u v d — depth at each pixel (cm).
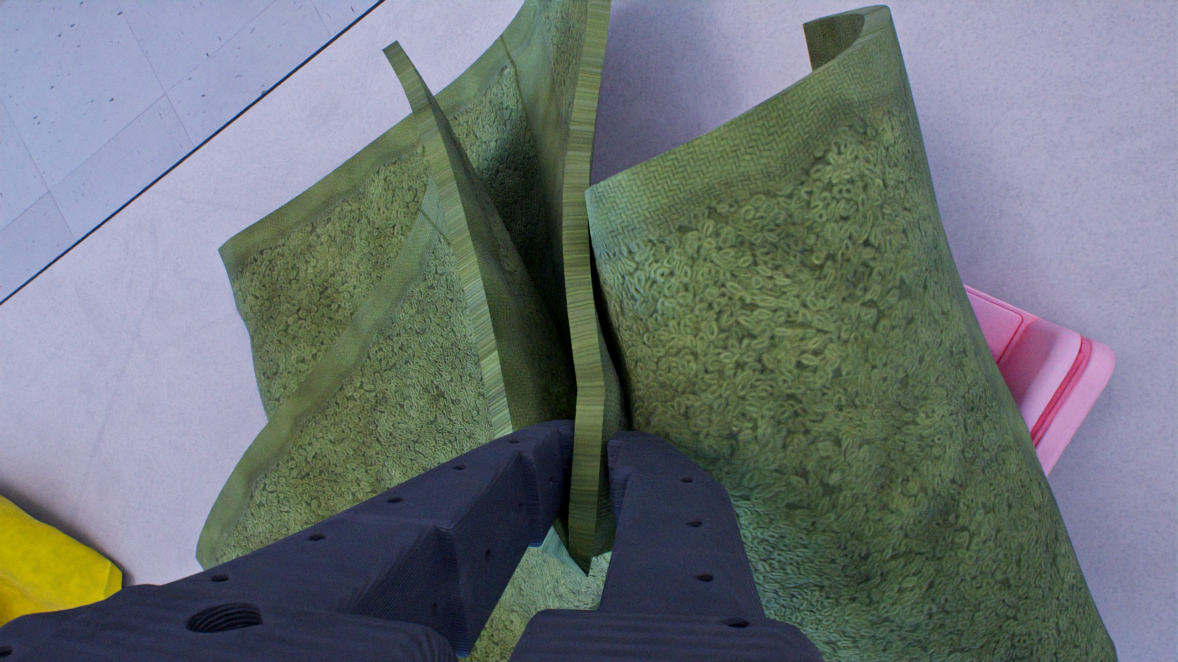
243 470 23.3
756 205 10.2
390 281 22.1
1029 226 18.3
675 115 20.4
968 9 18.1
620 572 7.0
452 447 21.4
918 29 18.5
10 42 131.7
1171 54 17.1
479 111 21.1
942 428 11.9
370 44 22.7
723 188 10.2
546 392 12.9
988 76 18.1
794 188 10.2
